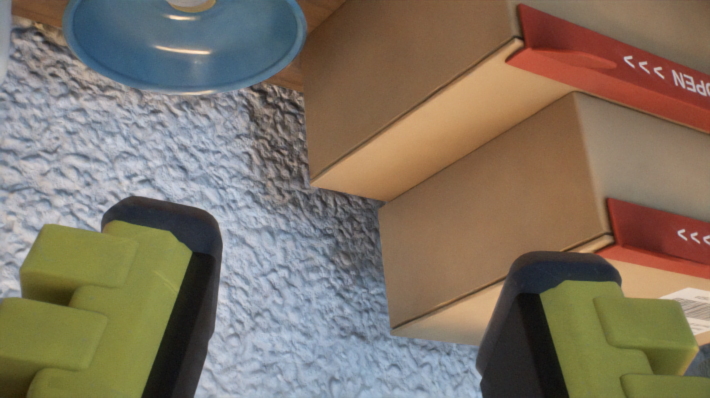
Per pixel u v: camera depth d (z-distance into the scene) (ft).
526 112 1.547
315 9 1.755
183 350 0.333
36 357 0.314
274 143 1.995
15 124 1.677
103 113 1.785
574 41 1.428
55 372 0.313
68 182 1.691
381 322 1.971
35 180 1.658
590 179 1.434
